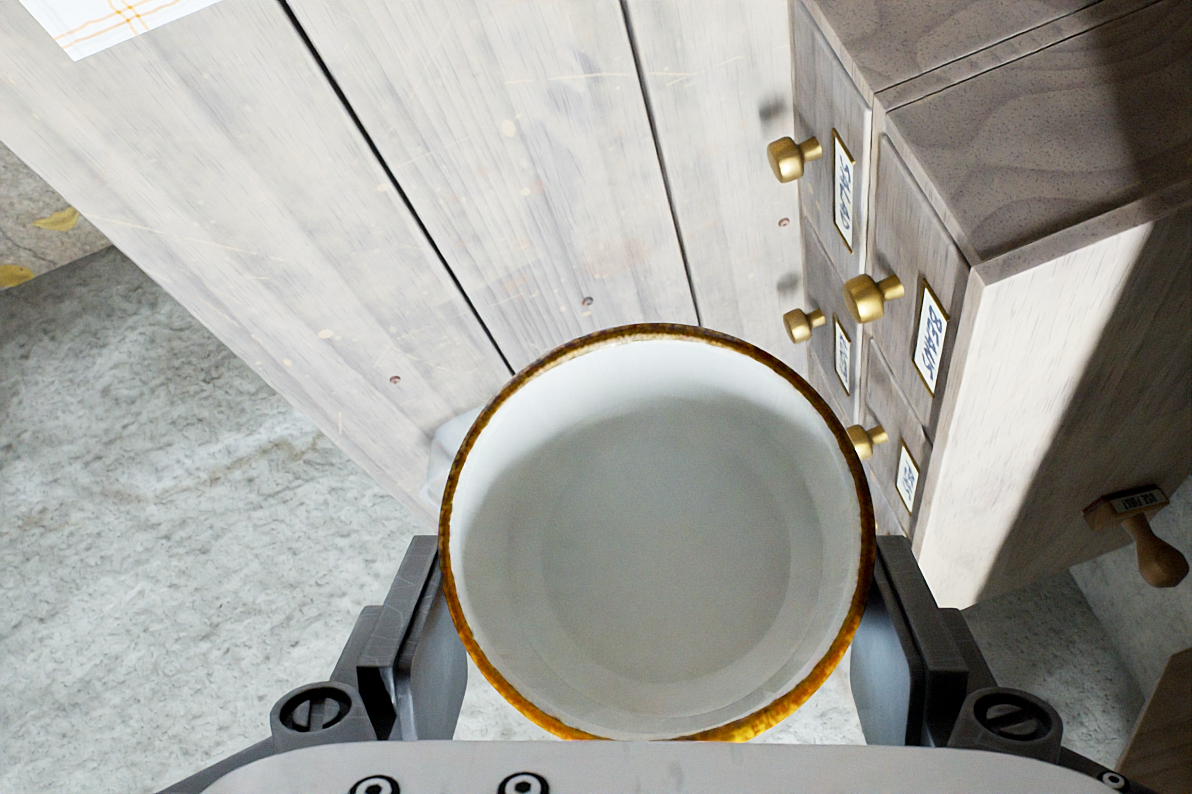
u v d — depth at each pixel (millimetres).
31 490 1456
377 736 139
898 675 145
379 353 679
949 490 606
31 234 1563
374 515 1323
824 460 170
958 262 429
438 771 104
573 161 583
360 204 557
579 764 104
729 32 537
